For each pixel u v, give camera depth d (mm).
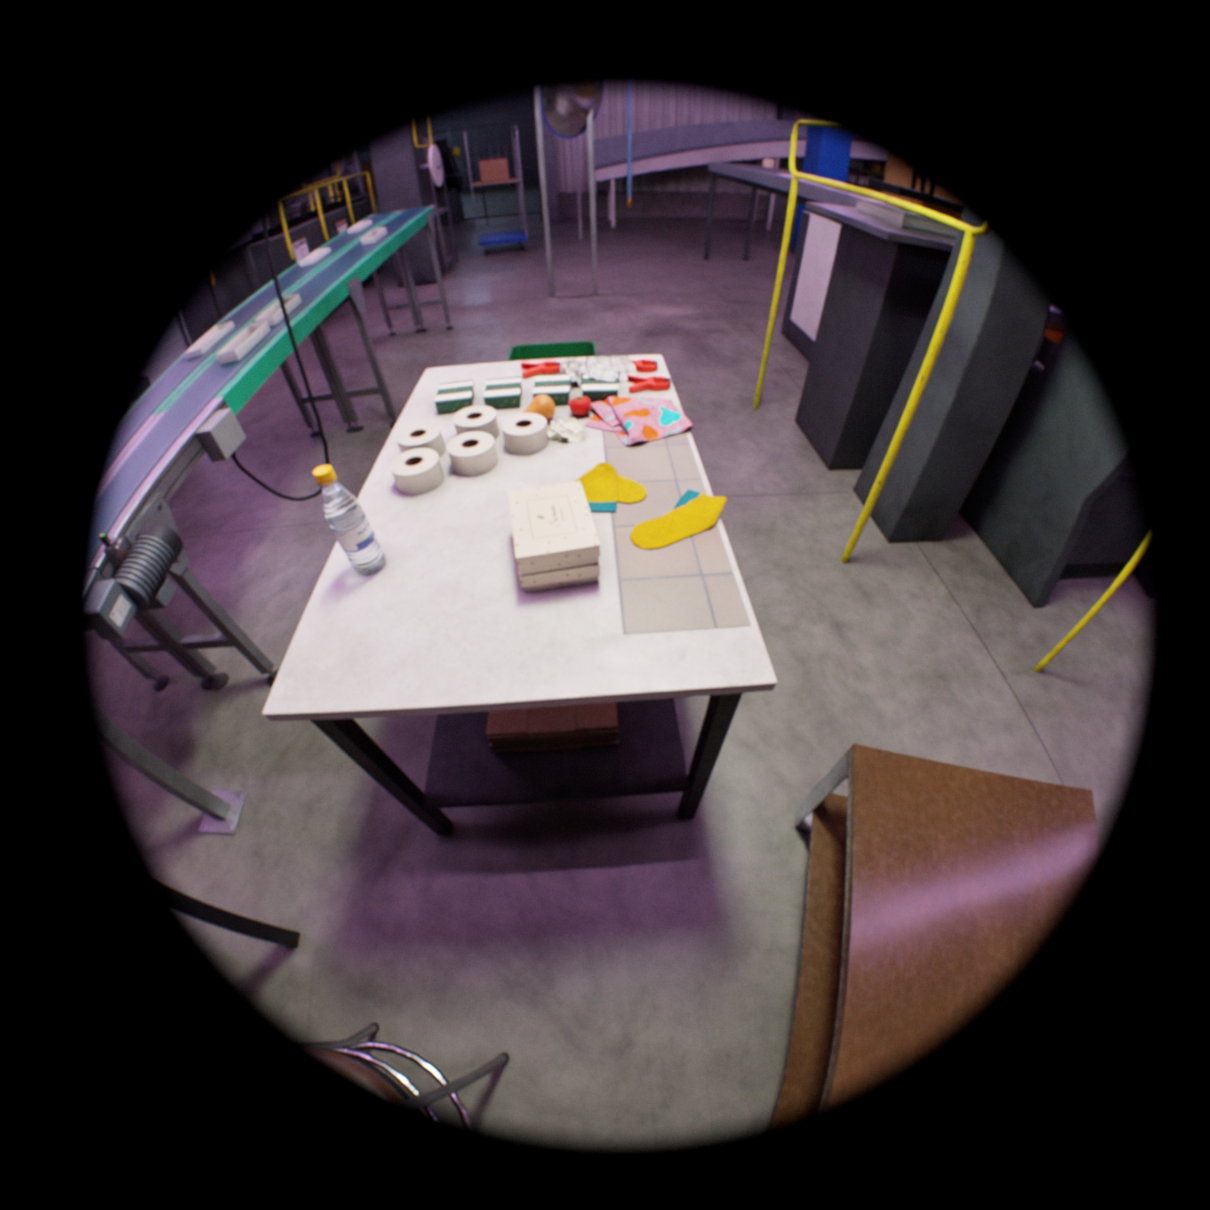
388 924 1130
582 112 3298
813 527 2151
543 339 3776
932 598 1859
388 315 3894
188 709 1533
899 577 1938
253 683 1612
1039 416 1670
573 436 1171
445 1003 1018
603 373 1329
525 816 1325
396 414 2808
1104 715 1474
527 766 1166
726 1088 899
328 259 2441
